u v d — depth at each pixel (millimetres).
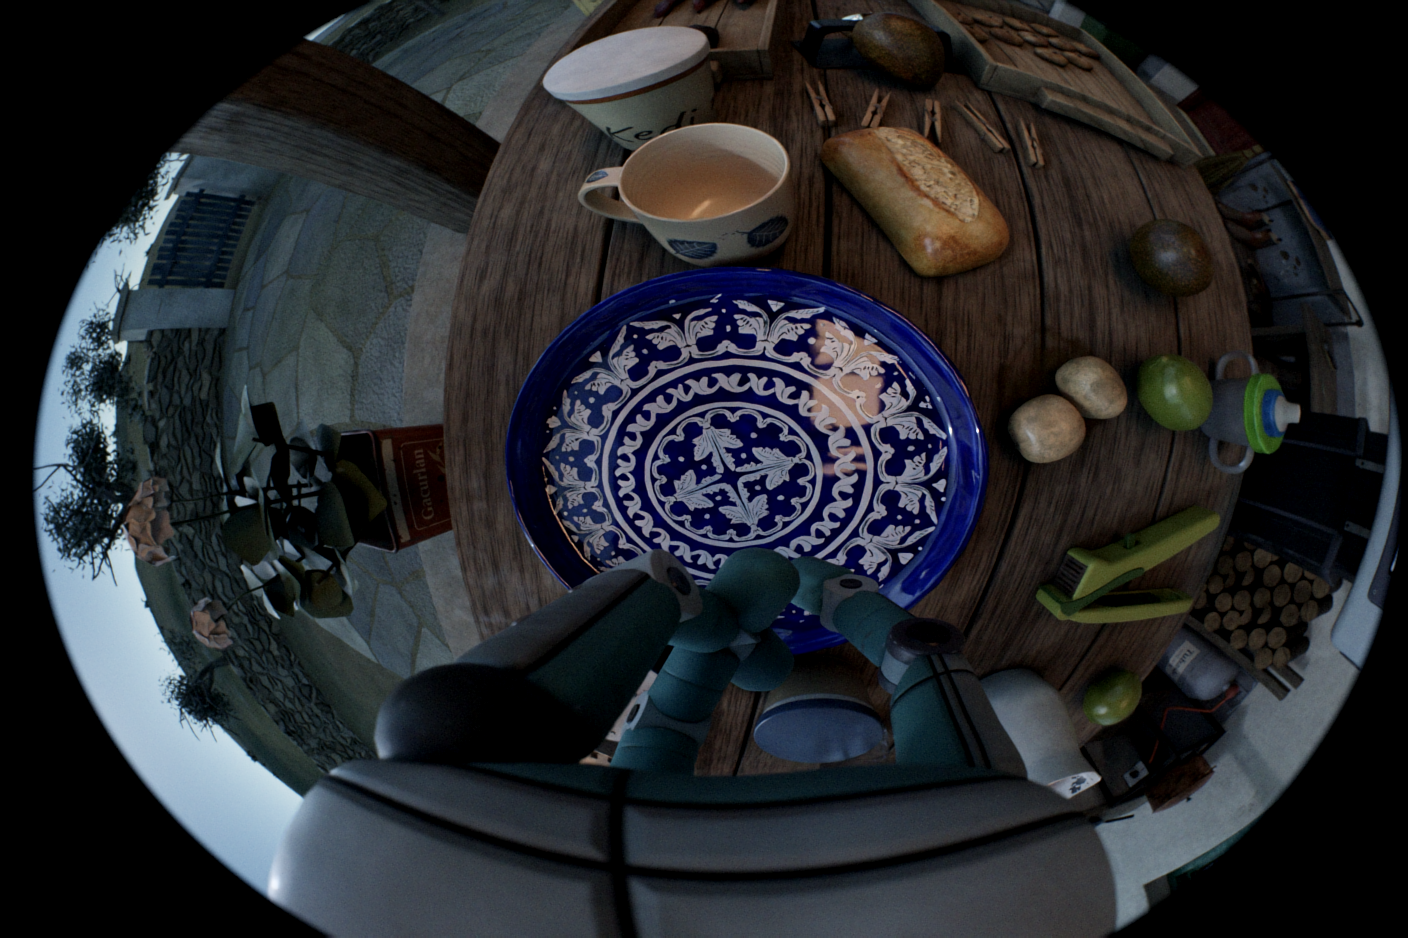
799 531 244
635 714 67
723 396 231
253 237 1362
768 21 98
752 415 231
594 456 257
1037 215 163
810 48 127
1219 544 177
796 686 237
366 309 1184
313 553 232
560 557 268
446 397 285
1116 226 143
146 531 61
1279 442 88
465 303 261
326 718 2841
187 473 1579
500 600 329
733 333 220
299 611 2159
